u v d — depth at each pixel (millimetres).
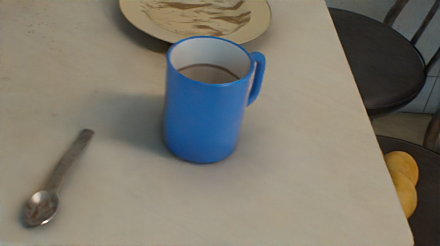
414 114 2018
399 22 1809
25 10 793
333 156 653
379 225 586
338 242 564
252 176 615
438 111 1231
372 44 1369
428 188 1038
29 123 634
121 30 786
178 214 566
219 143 604
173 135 608
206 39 617
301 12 878
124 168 602
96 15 805
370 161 654
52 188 560
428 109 2021
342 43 1355
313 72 767
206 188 595
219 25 814
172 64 605
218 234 554
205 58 630
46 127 632
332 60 793
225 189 597
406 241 575
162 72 728
